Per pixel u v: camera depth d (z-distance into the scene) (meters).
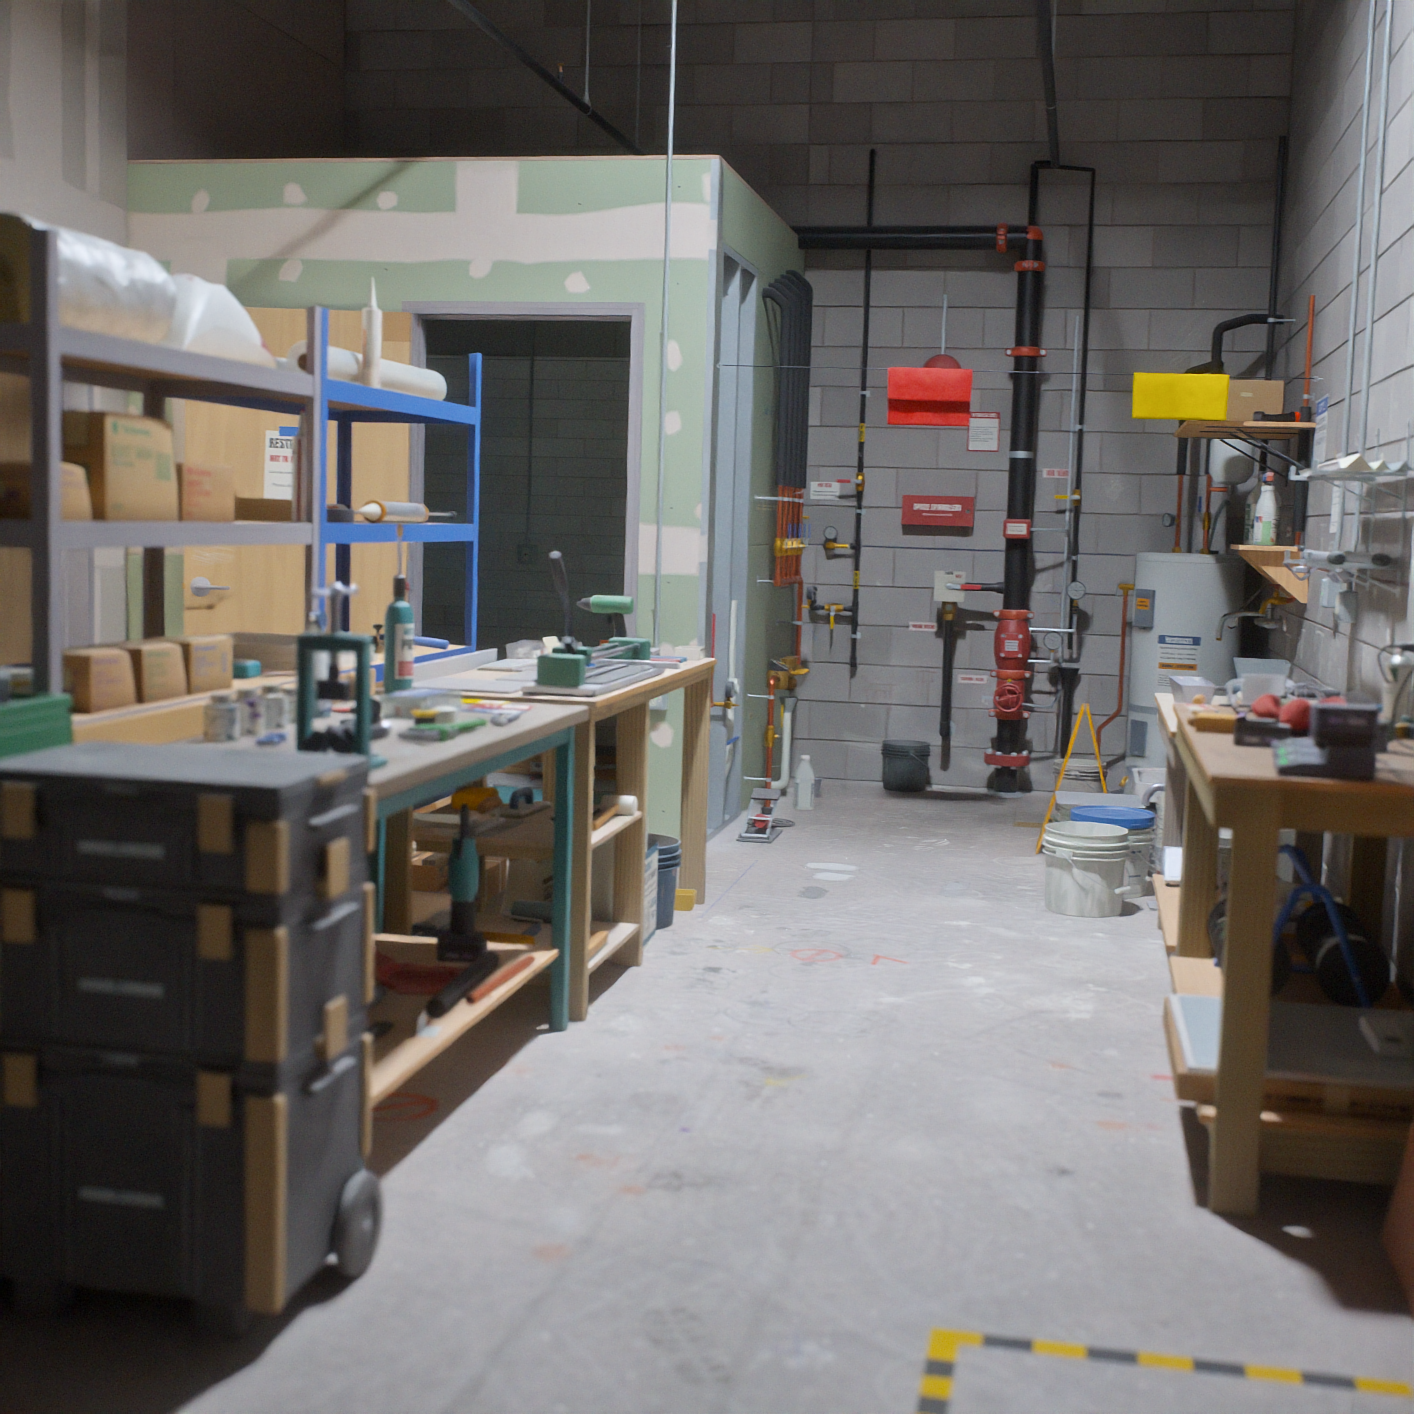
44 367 3.335
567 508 9.718
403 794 3.556
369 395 4.829
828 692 9.551
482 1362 2.902
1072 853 6.349
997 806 8.824
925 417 7.246
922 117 9.194
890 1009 5.082
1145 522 9.154
